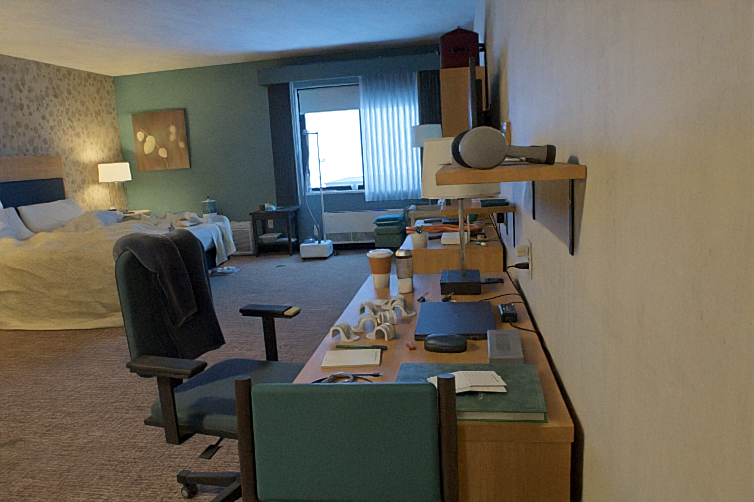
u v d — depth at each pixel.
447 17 5.596
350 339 1.515
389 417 0.963
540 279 1.511
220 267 6.851
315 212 7.607
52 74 6.490
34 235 5.426
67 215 6.262
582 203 0.949
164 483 2.197
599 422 0.868
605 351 0.821
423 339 1.480
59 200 6.405
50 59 6.223
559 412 1.033
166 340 1.877
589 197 0.895
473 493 1.034
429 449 0.957
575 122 0.980
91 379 3.362
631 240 0.677
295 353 3.632
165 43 5.919
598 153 0.824
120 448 2.495
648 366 0.625
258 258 7.330
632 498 0.694
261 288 5.571
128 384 3.254
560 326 1.212
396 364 1.326
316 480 0.984
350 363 1.337
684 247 0.511
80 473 2.295
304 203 7.607
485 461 1.019
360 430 0.970
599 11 0.778
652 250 0.601
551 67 1.203
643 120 0.614
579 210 0.976
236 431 1.650
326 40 6.362
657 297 0.589
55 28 4.928
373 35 6.251
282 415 0.986
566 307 1.133
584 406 0.980
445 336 1.392
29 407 2.987
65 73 6.717
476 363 1.243
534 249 1.619
